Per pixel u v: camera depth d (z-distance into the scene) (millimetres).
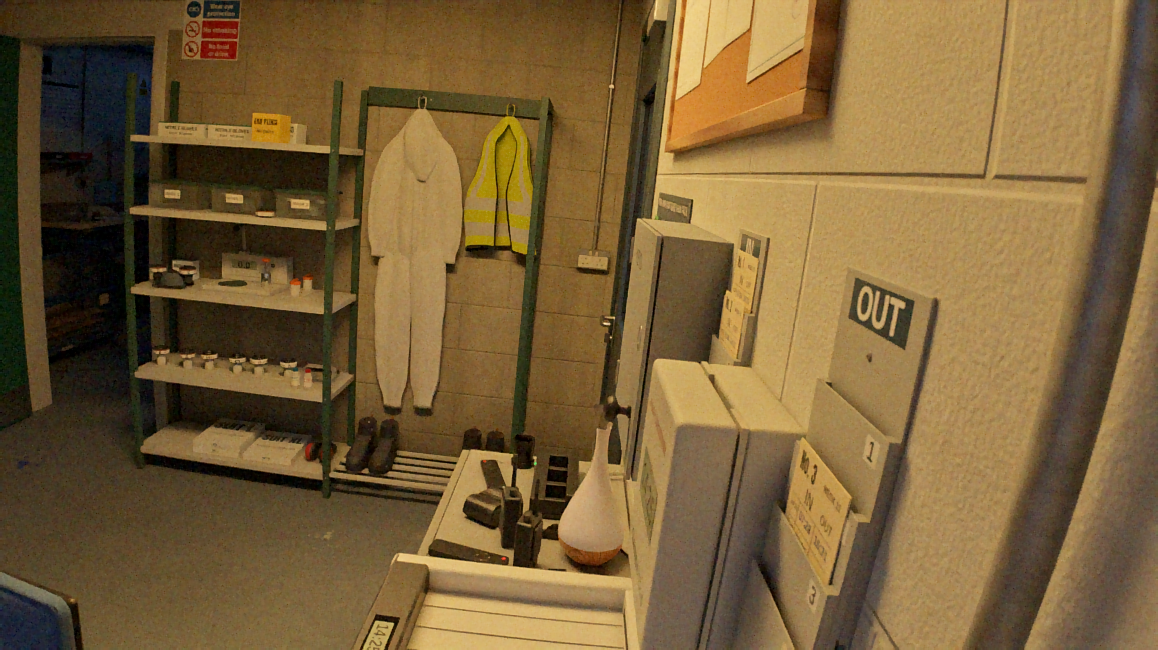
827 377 440
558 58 2947
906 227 347
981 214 276
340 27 2924
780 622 389
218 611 2136
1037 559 191
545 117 2640
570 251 3134
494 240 3039
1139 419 176
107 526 2496
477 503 1327
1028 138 244
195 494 2868
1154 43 157
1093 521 190
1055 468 186
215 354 3027
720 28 882
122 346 4750
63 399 3644
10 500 2522
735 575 481
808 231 506
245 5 2901
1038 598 195
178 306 3217
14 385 3197
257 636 2052
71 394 3735
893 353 343
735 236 750
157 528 2554
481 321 3212
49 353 3976
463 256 3146
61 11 2894
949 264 300
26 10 2890
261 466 2986
